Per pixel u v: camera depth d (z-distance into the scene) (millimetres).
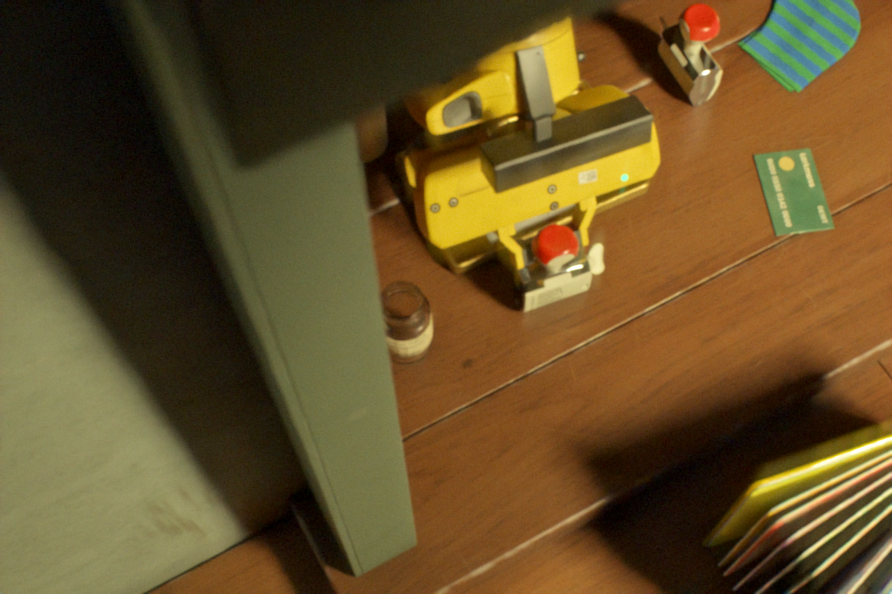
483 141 883
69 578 846
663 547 968
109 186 487
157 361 637
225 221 390
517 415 971
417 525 932
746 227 1044
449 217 893
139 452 725
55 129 441
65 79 422
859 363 995
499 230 922
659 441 960
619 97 904
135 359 623
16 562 772
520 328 1004
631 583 956
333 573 916
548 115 804
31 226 483
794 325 1003
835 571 959
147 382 652
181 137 341
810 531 830
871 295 1015
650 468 950
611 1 232
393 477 737
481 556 921
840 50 1121
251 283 434
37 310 537
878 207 1052
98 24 408
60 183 469
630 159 924
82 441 672
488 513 936
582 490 943
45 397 608
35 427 629
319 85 206
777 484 811
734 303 1013
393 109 1101
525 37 227
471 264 1017
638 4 1151
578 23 1142
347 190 413
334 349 524
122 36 367
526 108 845
